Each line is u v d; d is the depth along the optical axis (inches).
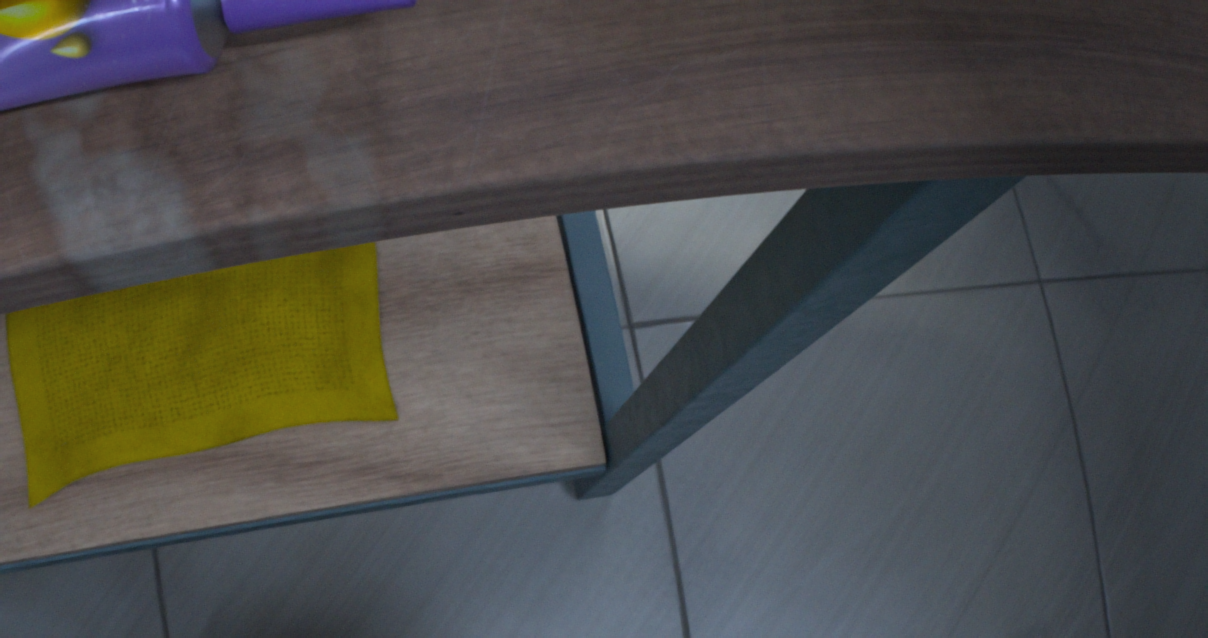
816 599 34.64
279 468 29.34
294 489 29.29
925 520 34.48
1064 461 34.16
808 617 34.62
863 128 6.08
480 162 6.24
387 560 35.72
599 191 6.50
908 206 10.20
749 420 35.11
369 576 35.74
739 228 35.46
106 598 36.30
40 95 6.12
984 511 34.32
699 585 34.95
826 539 34.71
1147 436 33.90
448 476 29.02
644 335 35.52
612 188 6.47
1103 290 34.30
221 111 6.37
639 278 35.62
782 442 34.99
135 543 30.15
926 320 34.82
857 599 34.53
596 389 29.60
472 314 29.20
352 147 6.30
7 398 30.00
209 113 6.37
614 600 35.14
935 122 6.05
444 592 35.53
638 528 35.20
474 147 6.25
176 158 6.37
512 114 6.24
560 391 28.93
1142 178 34.35
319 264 29.50
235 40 6.39
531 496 35.50
